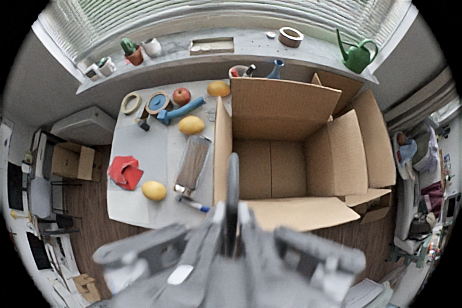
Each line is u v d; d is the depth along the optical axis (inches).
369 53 13.48
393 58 11.09
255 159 18.85
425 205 18.15
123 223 42.48
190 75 24.54
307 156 17.90
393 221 37.85
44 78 9.67
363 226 39.80
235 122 14.55
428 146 18.91
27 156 15.82
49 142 35.47
